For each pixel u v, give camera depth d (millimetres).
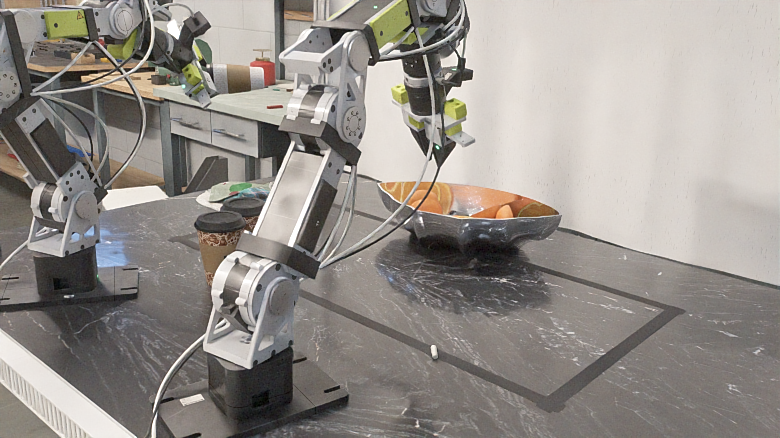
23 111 1005
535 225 1341
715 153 1329
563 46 1490
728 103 1298
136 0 1157
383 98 1847
